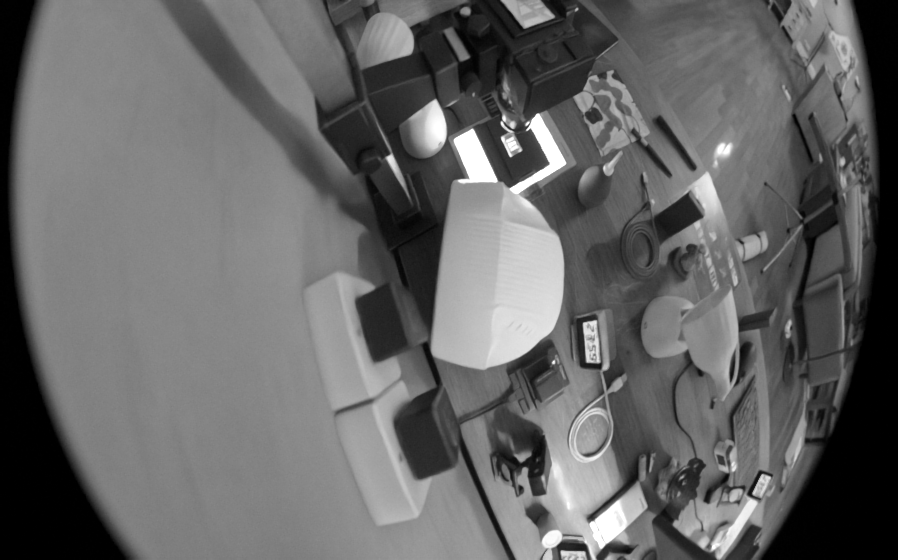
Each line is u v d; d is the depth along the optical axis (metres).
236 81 0.170
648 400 0.318
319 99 0.198
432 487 0.238
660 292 0.377
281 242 0.181
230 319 0.103
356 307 0.196
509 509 0.296
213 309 0.093
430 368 0.501
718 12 1.596
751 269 0.873
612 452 0.301
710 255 0.373
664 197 0.431
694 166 0.431
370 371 0.172
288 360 0.137
